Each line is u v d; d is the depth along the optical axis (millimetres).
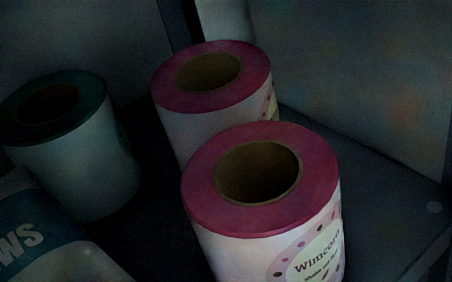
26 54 598
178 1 692
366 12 617
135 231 531
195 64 523
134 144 640
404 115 673
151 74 734
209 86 547
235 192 430
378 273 440
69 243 362
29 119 532
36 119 543
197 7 736
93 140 494
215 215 357
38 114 543
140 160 593
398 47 610
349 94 737
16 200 407
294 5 713
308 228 347
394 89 658
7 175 459
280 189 442
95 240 533
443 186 496
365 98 714
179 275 480
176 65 516
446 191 491
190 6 681
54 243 361
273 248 348
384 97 682
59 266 342
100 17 641
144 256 505
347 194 512
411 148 702
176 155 530
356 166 538
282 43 790
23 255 352
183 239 511
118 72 695
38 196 415
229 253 361
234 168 416
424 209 481
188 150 498
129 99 727
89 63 659
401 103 664
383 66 649
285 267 366
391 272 439
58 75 549
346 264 453
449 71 573
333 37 690
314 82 786
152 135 646
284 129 411
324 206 348
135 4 666
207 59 524
